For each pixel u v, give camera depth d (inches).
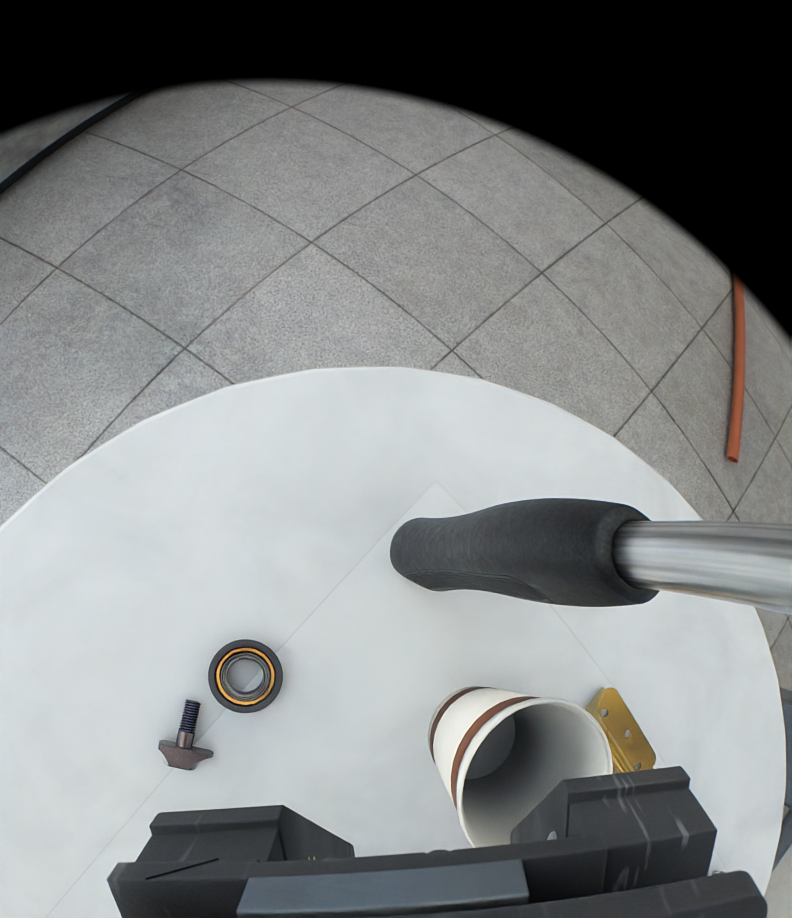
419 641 11.41
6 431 35.26
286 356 34.73
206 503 10.55
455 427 10.22
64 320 33.01
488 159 28.22
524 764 11.37
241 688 11.55
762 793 12.83
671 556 3.49
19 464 36.05
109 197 29.59
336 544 10.85
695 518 10.70
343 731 11.86
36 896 12.66
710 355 33.36
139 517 10.57
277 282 32.91
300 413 10.11
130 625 11.13
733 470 36.67
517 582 6.12
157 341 34.02
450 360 34.88
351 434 10.25
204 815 4.50
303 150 28.60
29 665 11.25
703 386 34.44
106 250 31.33
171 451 10.24
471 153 28.09
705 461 36.58
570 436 10.24
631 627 11.43
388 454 10.38
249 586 11.02
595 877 3.11
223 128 27.47
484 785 11.76
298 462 10.39
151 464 10.29
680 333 32.96
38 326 32.98
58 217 29.85
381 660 11.49
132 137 27.30
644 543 3.82
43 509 10.42
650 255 30.43
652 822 3.29
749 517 37.88
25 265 31.13
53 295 32.25
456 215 30.71
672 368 34.17
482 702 9.86
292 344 34.47
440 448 10.35
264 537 10.77
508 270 32.28
